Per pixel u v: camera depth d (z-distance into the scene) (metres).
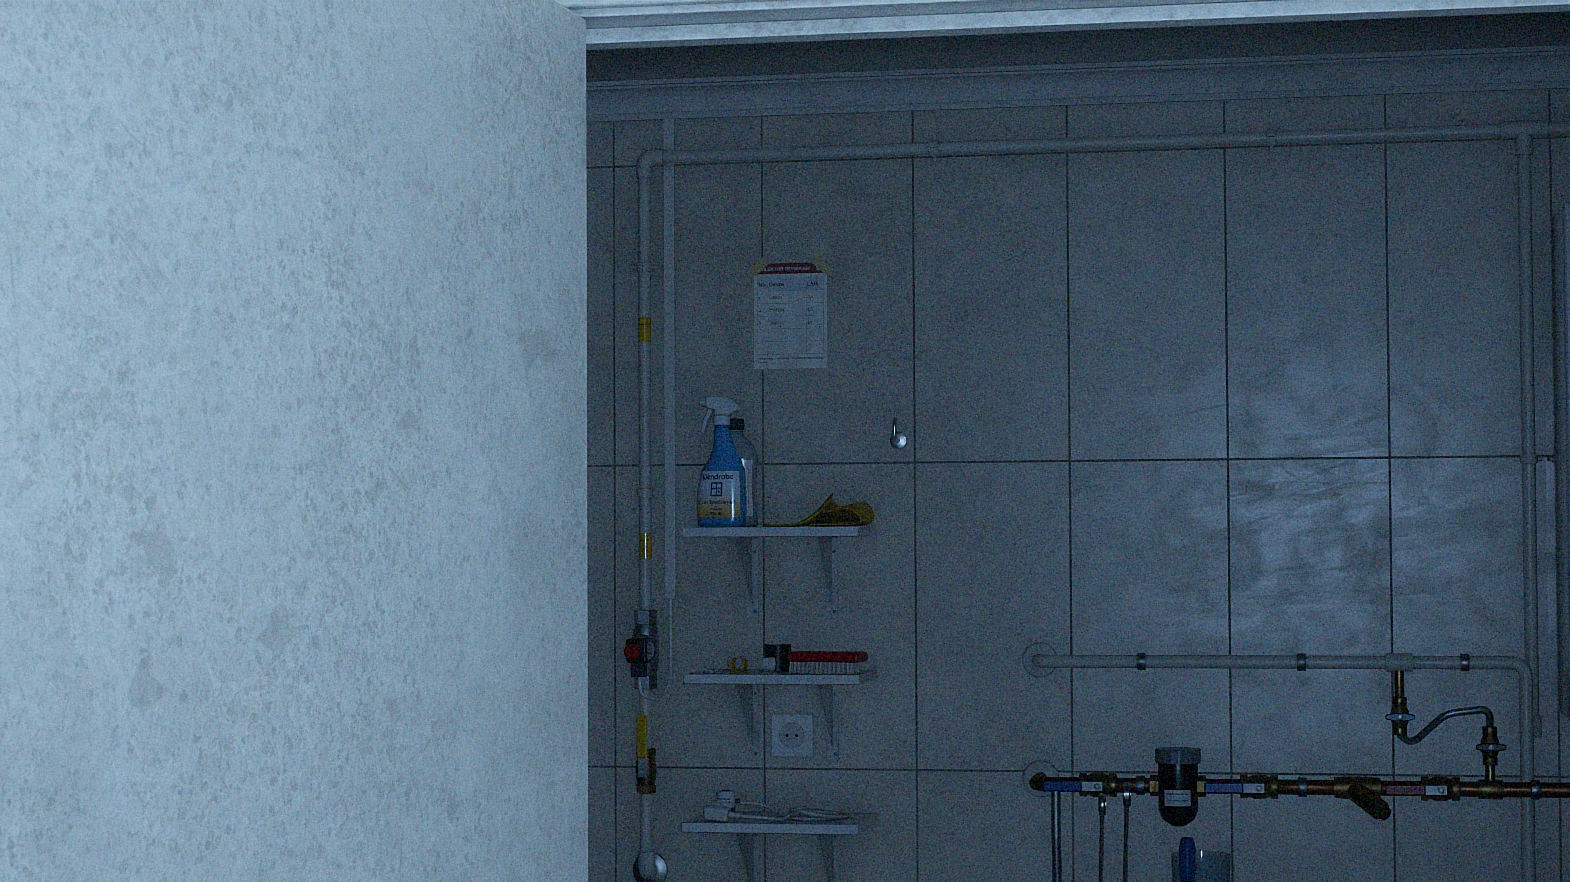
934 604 5.421
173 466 1.387
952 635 5.412
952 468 5.424
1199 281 5.346
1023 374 5.404
